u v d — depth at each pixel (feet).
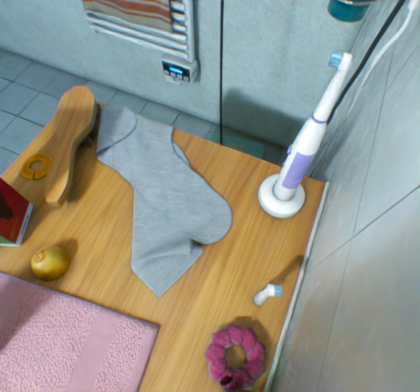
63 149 1.457
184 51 4.258
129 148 1.602
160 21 3.625
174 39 4.153
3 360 1.141
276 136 4.956
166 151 1.598
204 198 1.481
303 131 1.035
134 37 4.086
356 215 0.930
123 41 4.566
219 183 1.533
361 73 1.902
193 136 1.666
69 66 5.643
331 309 0.827
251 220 1.444
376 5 2.507
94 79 5.667
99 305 1.252
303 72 3.772
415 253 0.529
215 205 1.467
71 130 1.513
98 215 1.438
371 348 0.550
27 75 5.751
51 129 1.667
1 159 4.867
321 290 0.985
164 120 5.312
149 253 1.324
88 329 1.195
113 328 1.199
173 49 3.991
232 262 1.349
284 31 3.433
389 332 0.513
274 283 1.310
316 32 3.297
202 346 1.191
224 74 4.314
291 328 1.172
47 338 1.178
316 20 3.193
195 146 1.635
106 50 4.880
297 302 1.242
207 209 1.455
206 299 1.273
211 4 3.517
